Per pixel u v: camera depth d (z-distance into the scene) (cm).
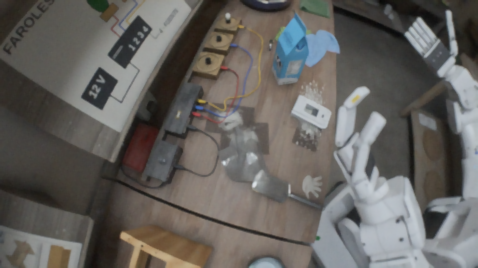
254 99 66.8
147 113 63.0
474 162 25.7
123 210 54.7
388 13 169.8
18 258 16.9
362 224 24.1
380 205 20.3
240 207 54.1
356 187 18.8
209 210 54.2
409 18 164.0
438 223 31.9
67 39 25.5
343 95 155.3
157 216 53.9
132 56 38.0
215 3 90.1
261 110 65.1
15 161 24.1
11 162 23.1
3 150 21.1
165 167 54.1
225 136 62.4
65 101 27.1
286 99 66.2
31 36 19.7
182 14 48.4
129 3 34.8
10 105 18.5
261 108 65.4
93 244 49.3
